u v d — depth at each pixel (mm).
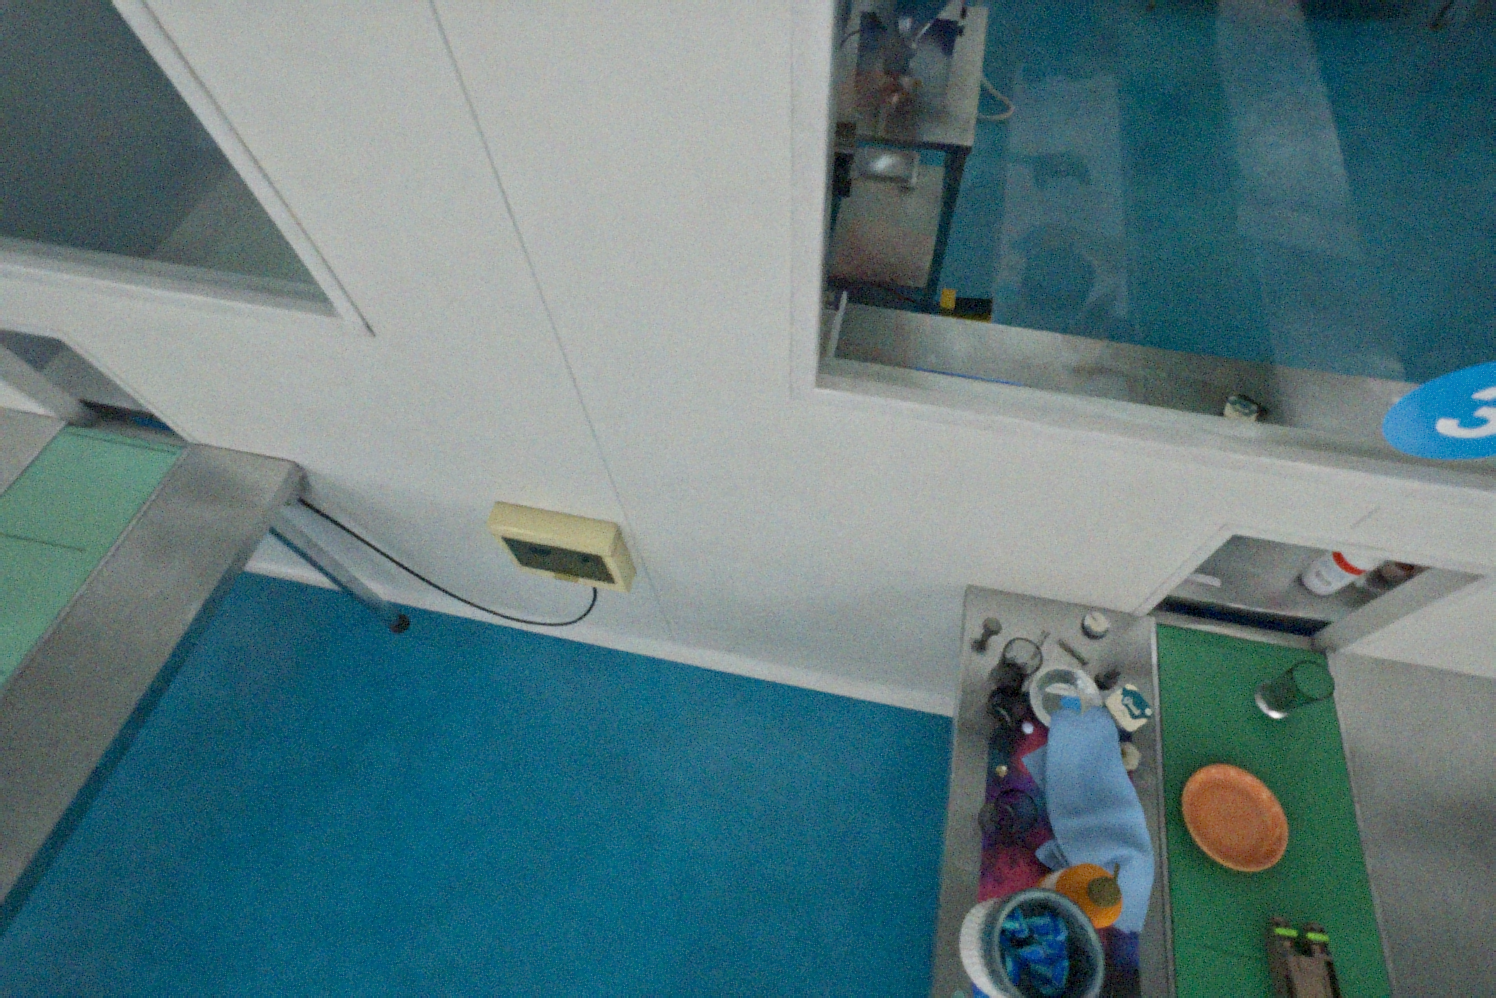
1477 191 3193
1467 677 1348
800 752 2035
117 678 1375
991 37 3876
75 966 1798
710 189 794
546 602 2092
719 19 641
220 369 1347
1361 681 1346
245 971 1784
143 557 1504
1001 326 1827
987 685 1352
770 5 623
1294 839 1212
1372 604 1306
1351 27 3869
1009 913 1027
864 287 2943
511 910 1843
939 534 1315
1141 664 1368
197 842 1931
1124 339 2790
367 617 2250
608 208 844
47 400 1660
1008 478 1129
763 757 2029
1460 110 3486
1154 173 3289
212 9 734
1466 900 1169
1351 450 970
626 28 664
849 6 3090
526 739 2059
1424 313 2839
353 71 759
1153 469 1039
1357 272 2957
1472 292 2891
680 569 1688
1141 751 1288
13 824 1249
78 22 2351
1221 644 1383
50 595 1463
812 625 1814
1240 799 1235
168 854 1918
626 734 2064
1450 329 2795
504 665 2169
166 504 1569
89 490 1589
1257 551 1505
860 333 1820
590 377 1130
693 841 1921
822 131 704
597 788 1991
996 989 979
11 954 1814
